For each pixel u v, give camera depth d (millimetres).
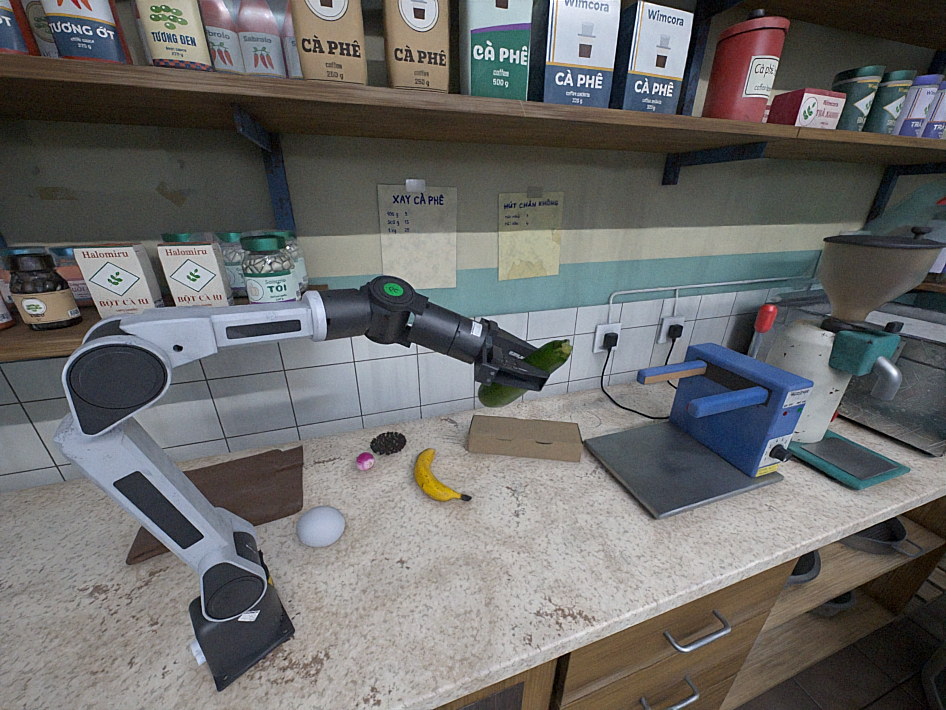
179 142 601
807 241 1169
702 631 643
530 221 844
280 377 789
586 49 535
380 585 533
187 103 433
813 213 1130
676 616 583
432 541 603
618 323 1024
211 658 414
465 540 605
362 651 455
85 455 295
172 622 486
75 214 595
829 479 739
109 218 610
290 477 739
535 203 832
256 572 404
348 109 460
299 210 692
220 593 384
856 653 1180
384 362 852
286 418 828
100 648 458
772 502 682
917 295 1497
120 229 620
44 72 349
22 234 584
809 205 1112
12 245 585
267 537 610
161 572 552
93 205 597
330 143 667
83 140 565
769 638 1125
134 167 596
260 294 519
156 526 344
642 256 986
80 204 592
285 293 533
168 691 418
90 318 514
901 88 747
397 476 746
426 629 478
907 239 636
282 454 798
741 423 709
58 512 658
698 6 771
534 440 779
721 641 693
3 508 667
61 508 667
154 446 352
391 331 444
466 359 454
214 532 384
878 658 1167
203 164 622
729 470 726
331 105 441
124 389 282
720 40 648
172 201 625
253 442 825
